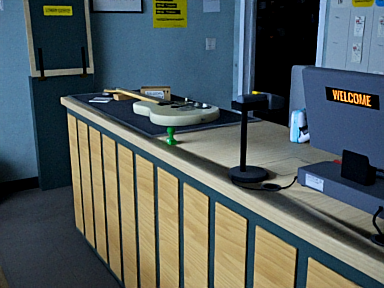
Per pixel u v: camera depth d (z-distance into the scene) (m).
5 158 3.540
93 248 2.515
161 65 4.114
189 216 1.473
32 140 3.624
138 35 3.922
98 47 3.749
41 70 3.404
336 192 1.095
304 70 1.114
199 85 4.395
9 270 2.505
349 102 1.027
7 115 3.475
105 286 2.357
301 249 1.043
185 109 1.920
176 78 4.233
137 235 1.915
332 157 1.449
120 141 1.929
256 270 1.194
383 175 1.129
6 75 3.405
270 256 1.134
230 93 4.629
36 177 3.709
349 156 1.089
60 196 3.546
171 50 4.136
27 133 3.590
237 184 1.200
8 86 3.431
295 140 1.610
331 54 3.452
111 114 2.054
